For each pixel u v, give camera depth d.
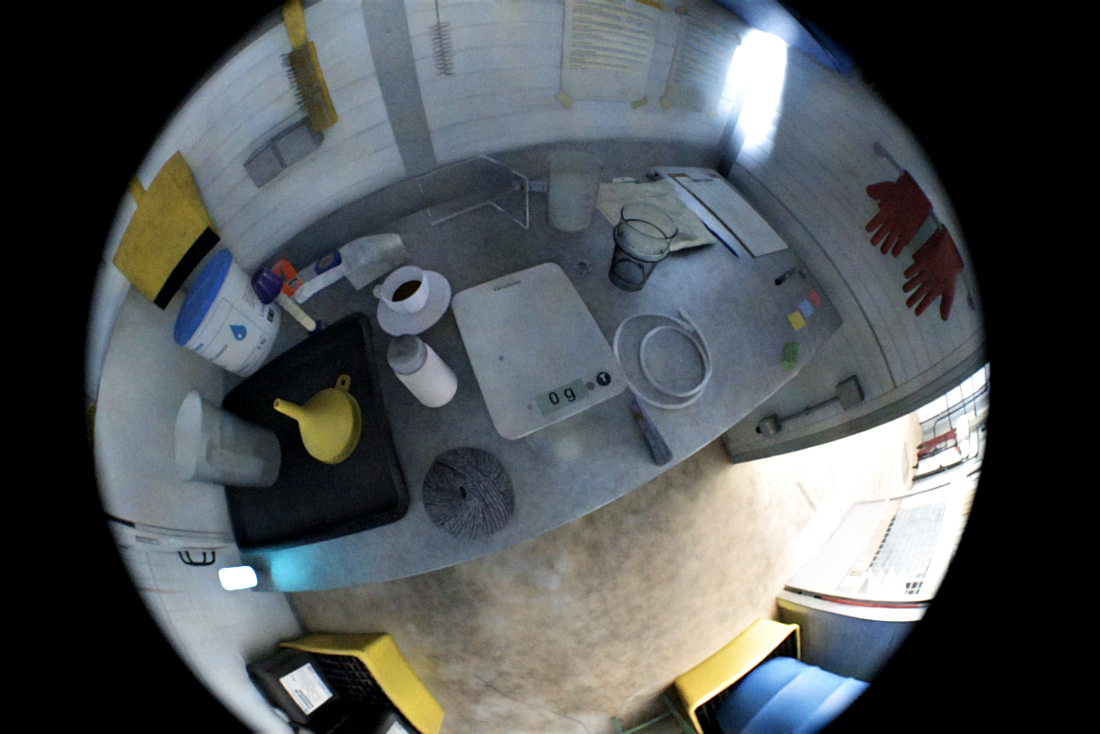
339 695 0.420
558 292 0.380
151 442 0.117
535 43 0.230
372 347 0.339
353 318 0.354
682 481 1.105
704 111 0.409
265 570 0.233
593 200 0.486
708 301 0.404
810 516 0.978
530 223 0.457
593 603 0.922
